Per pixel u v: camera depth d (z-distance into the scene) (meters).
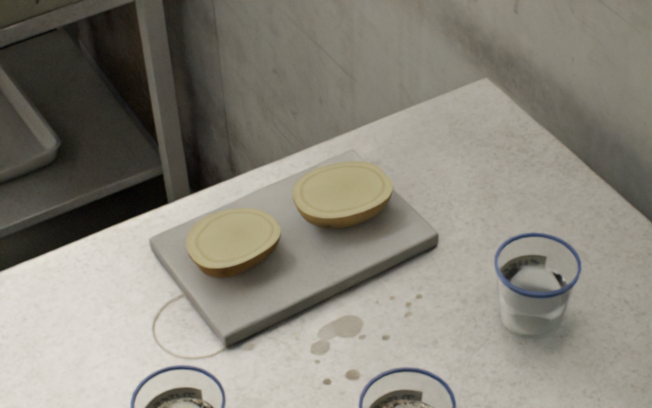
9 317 0.806
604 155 0.991
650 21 0.871
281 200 0.867
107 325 0.800
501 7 1.043
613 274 0.822
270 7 1.510
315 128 1.532
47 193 1.975
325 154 0.921
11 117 2.121
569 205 0.874
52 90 2.179
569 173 0.899
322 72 1.444
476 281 0.821
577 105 0.998
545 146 0.922
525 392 0.751
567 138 1.031
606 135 0.978
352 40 1.336
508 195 0.883
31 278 0.833
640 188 0.963
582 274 0.823
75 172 2.012
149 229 0.866
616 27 0.910
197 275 0.815
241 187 0.896
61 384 0.763
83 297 0.819
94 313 0.808
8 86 2.159
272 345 0.784
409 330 0.791
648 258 0.832
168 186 2.034
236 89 1.744
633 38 0.897
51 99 2.160
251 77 1.669
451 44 1.146
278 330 0.793
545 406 0.742
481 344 0.780
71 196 1.969
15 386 0.763
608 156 0.986
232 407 0.748
